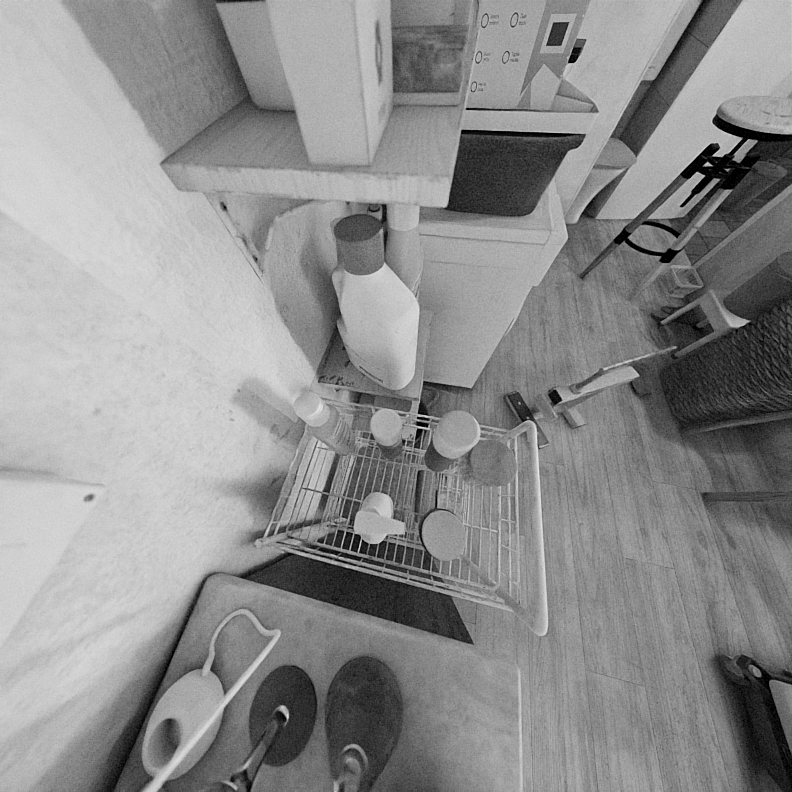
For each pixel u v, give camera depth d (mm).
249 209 266
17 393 133
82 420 161
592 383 921
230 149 185
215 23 201
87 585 178
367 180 162
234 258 259
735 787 707
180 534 247
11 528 114
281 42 122
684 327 1448
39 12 122
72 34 133
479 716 222
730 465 1096
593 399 1267
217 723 220
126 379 181
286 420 413
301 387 444
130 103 159
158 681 250
